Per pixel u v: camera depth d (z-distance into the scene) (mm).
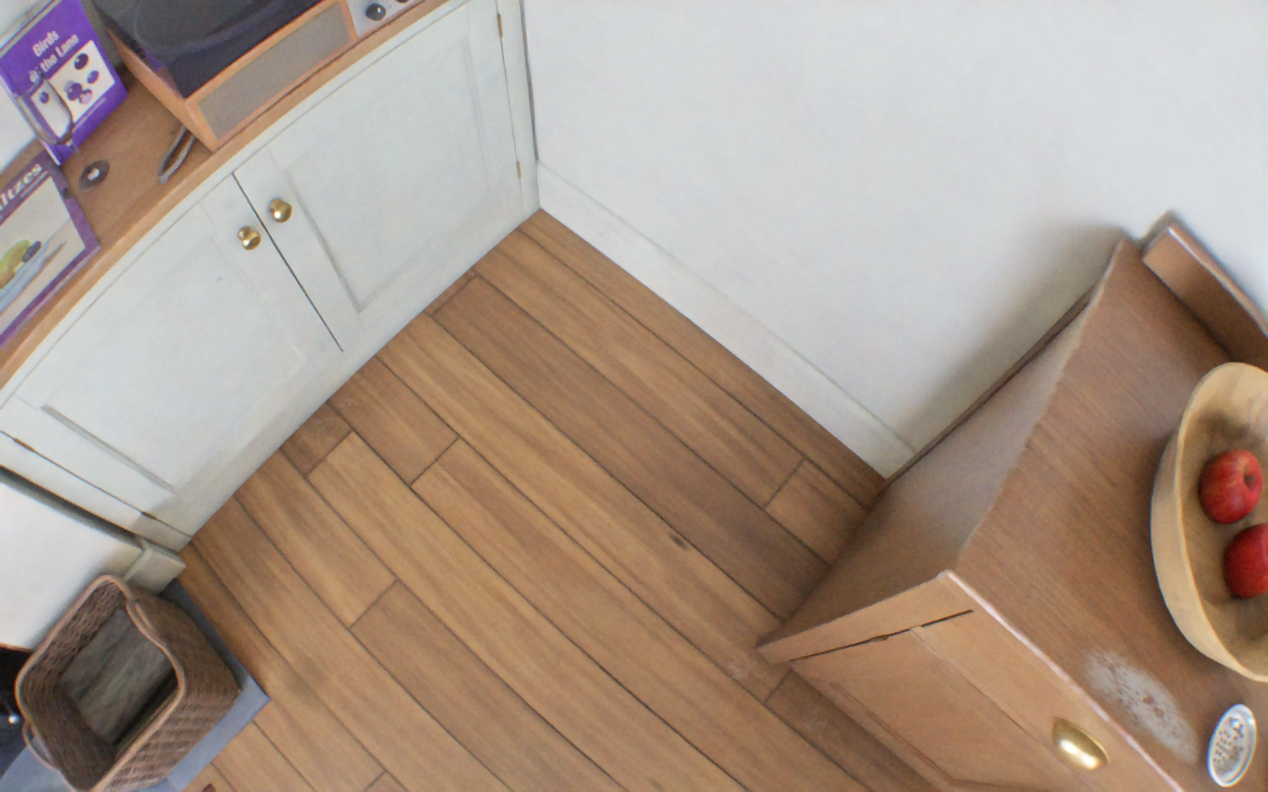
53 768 997
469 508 1480
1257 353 553
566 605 1405
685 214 1367
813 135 971
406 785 1272
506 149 1469
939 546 686
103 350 961
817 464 1499
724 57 977
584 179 1538
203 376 1200
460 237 1566
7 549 946
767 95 976
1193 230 580
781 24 852
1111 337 602
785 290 1311
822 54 843
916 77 761
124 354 1005
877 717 1112
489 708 1331
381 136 1171
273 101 890
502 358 1601
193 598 1407
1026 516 541
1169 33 454
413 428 1544
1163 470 490
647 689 1341
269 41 811
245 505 1485
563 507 1477
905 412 1292
